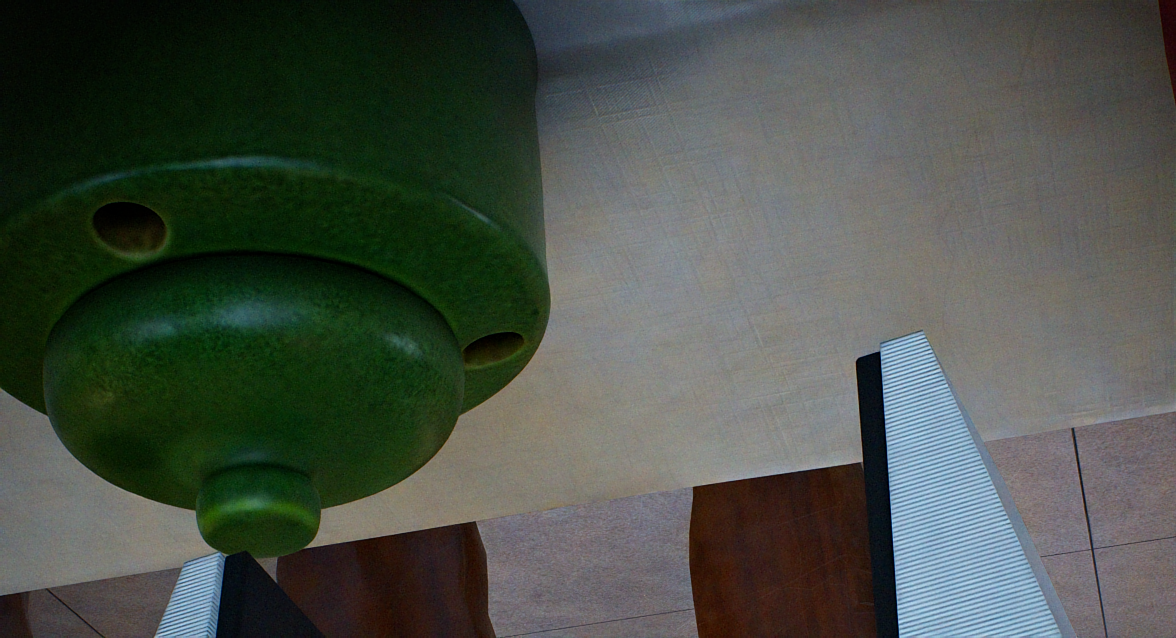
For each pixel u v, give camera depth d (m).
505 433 0.614
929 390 0.169
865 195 0.525
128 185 0.405
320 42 0.415
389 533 0.664
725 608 0.879
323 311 0.416
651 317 0.566
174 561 0.669
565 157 0.504
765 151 0.507
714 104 0.491
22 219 0.413
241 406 0.423
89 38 0.416
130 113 0.408
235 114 0.407
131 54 0.412
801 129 0.501
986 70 0.487
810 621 0.855
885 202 0.528
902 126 0.503
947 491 0.163
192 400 0.421
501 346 0.463
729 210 0.527
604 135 0.498
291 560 0.952
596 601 2.699
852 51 0.478
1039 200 0.532
